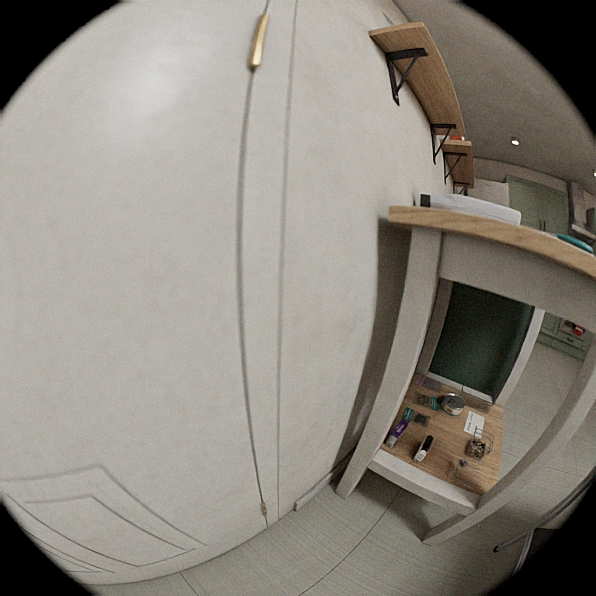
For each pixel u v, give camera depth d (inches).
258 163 5.71
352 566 10.61
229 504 9.61
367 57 7.00
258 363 8.13
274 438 10.52
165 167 3.98
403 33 4.56
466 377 26.78
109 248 3.69
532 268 6.19
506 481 6.62
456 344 27.87
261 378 8.47
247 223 6.17
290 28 3.57
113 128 2.58
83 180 2.64
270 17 2.78
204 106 3.86
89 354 3.77
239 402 7.96
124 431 4.69
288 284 8.10
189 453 6.72
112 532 3.59
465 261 9.38
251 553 12.73
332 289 10.21
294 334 9.15
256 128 5.18
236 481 9.35
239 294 6.87
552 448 3.76
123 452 4.67
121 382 4.54
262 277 7.17
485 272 8.56
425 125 16.61
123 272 4.10
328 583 8.61
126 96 2.31
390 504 18.60
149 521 5.35
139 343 4.79
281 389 9.62
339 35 5.00
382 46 7.11
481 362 24.62
